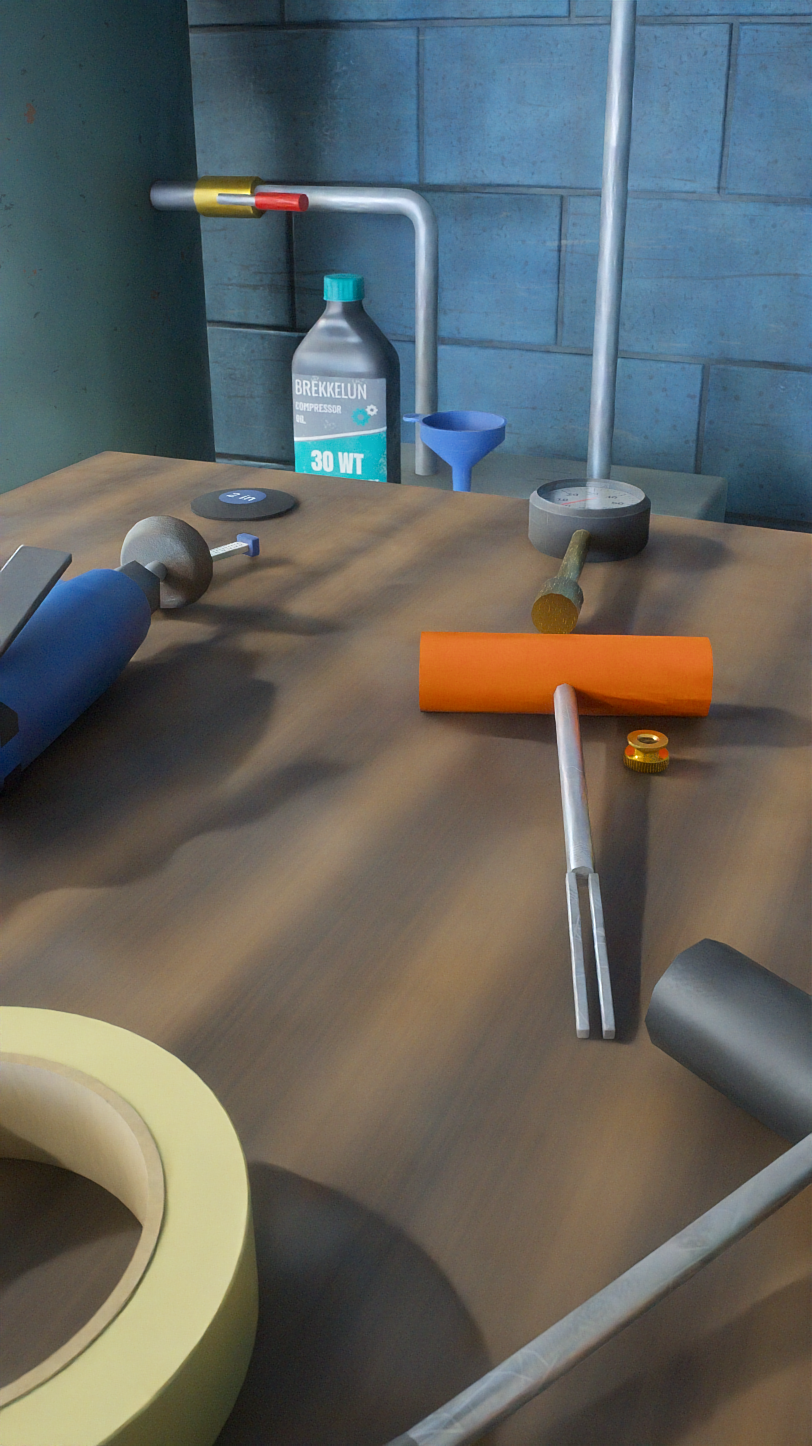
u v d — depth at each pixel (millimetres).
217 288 1928
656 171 1614
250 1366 205
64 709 384
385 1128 253
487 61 1639
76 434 1467
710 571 536
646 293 1682
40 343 1406
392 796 370
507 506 617
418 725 411
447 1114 257
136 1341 182
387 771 384
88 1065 234
